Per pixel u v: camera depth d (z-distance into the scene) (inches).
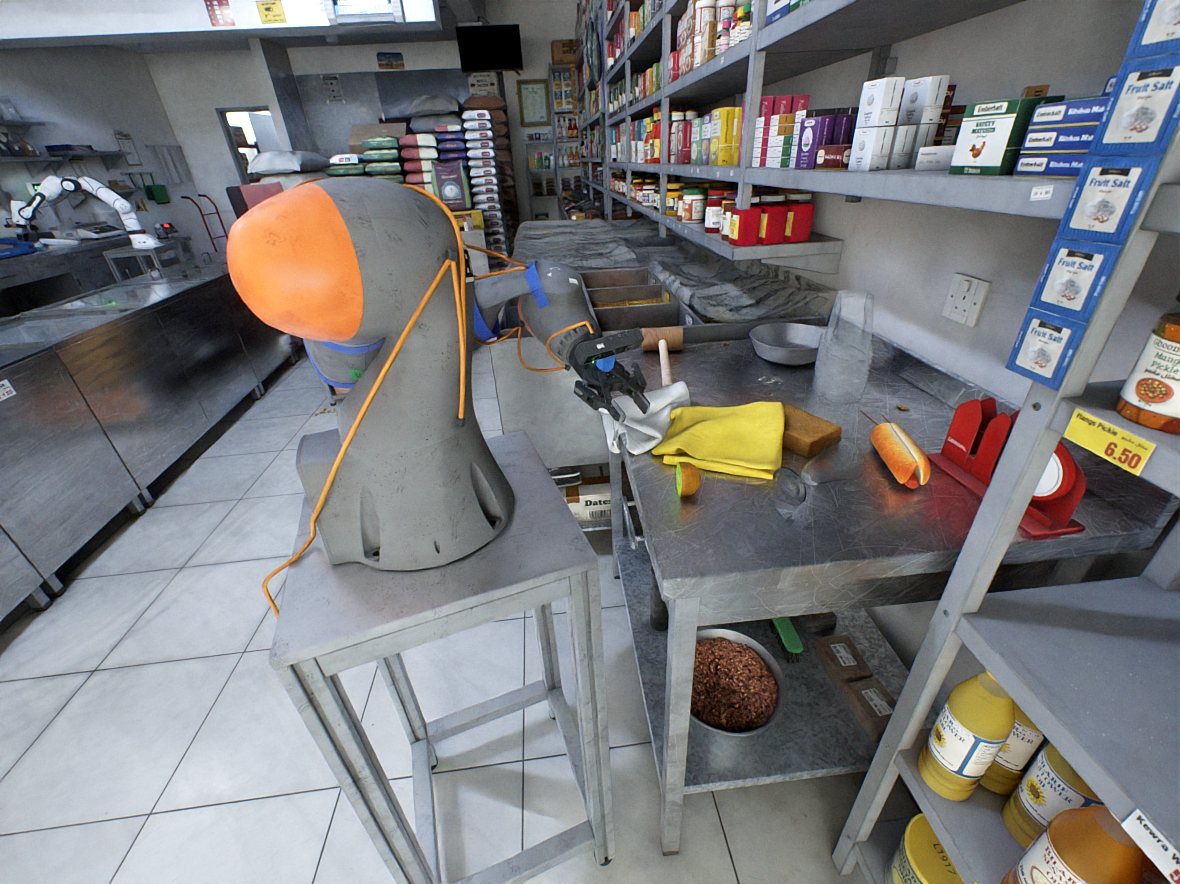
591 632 27.55
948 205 23.79
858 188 30.47
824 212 56.56
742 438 35.36
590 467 76.07
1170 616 24.45
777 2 39.38
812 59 48.46
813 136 35.56
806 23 34.61
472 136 173.70
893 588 30.34
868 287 49.86
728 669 46.78
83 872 43.13
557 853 38.19
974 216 36.81
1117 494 28.00
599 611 26.87
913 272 43.49
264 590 25.29
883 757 32.84
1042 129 19.46
